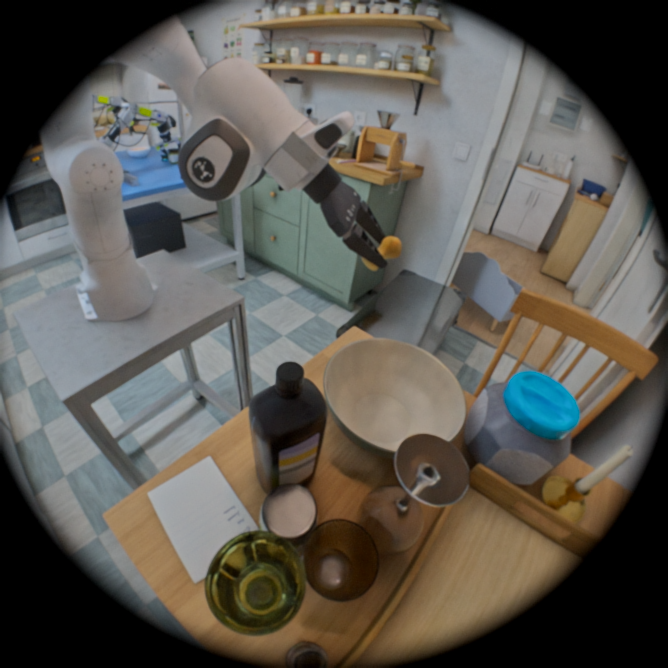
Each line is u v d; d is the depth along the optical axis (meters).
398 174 1.475
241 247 2.059
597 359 0.954
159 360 0.654
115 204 0.535
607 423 0.927
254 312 1.942
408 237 1.930
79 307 0.689
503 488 0.423
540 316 0.762
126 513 0.386
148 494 0.409
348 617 0.326
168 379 1.463
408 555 0.390
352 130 1.789
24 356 1.432
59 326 0.631
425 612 0.330
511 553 0.389
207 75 0.315
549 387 0.447
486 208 3.483
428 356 0.568
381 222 1.757
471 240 3.374
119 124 1.352
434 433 0.505
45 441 1.114
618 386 0.681
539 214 3.152
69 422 1.205
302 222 1.882
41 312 0.658
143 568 0.337
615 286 1.332
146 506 0.399
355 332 0.749
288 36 1.758
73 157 0.417
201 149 0.351
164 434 1.239
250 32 1.905
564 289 2.732
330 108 1.846
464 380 1.675
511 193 3.244
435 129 1.527
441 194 1.674
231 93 0.323
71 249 2.285
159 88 2.100
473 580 0.361
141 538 0.365
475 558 0.384
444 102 1.433
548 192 2.994
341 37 1.569
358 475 0.476
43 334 0.605
